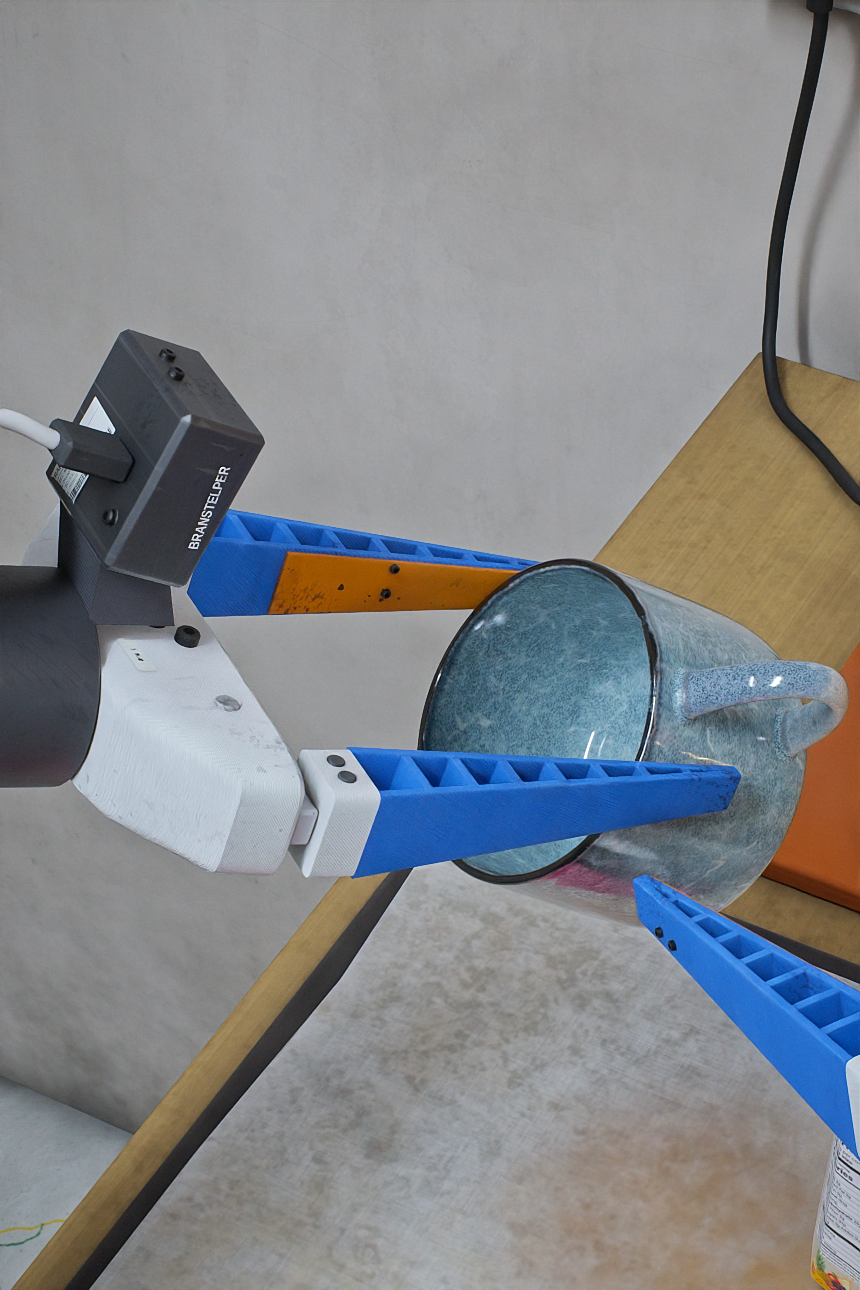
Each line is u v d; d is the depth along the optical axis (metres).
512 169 1.418
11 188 1.587
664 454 1.475
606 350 1.454
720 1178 0.999
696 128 1.354
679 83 1.344
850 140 1.318
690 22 1.323
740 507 1.288
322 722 1.715
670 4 1.322
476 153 1.423
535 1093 1.026
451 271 1.473
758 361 1.367
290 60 1.445
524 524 1.548
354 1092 1.026
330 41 1.426
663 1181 0.998
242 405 1.597
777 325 1.396
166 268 1.566
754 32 1.310
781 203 1.311
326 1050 1.040
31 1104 2.081
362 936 1.085
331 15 1.417
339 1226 0.984
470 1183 0.998
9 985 2.028
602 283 1.432
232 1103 1.027
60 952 1.976
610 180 1.394
